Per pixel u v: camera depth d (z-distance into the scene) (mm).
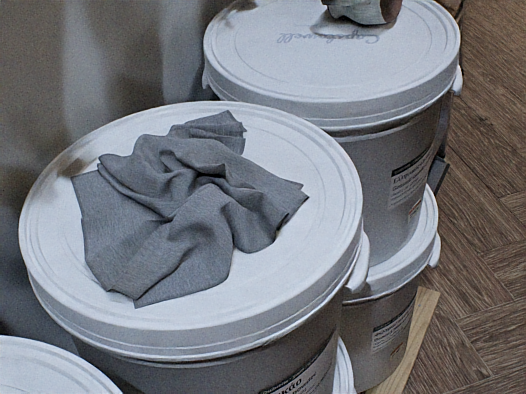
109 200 894
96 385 685
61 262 817
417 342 1641
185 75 1262
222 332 736
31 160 953
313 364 903
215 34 1202
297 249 813
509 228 1949
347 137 1082
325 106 1031
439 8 1228
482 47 2697
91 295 776
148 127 1014
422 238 1346
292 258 803
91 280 793
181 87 1260
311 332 852
